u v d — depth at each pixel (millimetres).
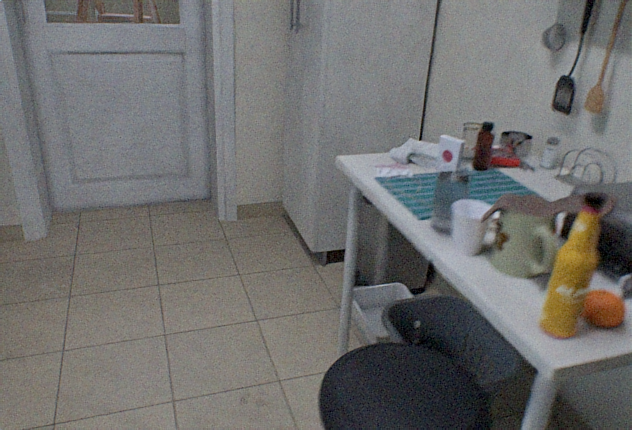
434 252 1065
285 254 2527
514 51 1732
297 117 2413
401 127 2267
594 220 759
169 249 2515
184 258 2449
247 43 2475
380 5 2021
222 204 2771
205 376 1784
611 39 1333
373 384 1080
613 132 1404
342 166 1496
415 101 2236
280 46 2528
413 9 2068
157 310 2092
